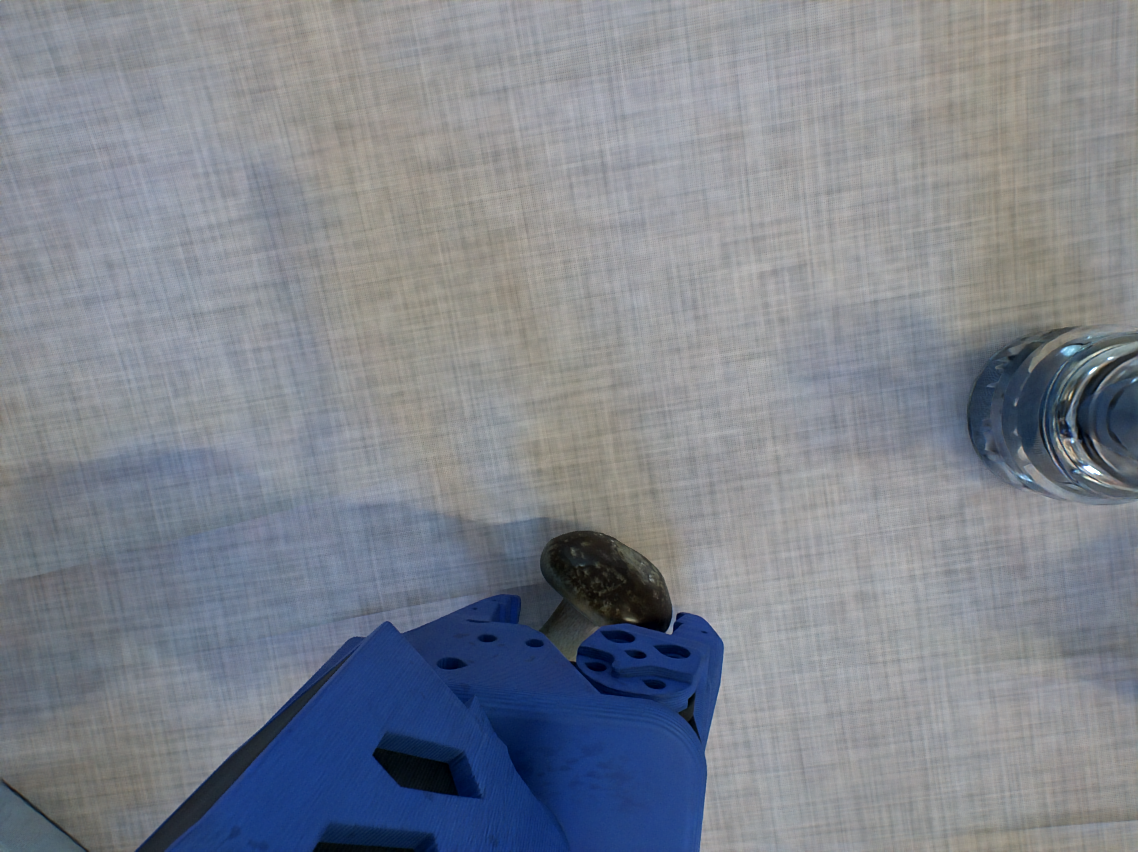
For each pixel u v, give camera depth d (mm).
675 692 94
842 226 173
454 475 186
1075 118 166
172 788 197
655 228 174
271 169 172
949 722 185
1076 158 168
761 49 163
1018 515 180
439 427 185
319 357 183
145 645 195
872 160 169
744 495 183
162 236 177
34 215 176
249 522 190
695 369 180
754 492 183
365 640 77
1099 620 181
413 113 168
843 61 164
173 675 195
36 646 196
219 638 194
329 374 184
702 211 173
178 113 169
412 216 175
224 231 177
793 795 188
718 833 190
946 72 164
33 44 165
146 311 182
